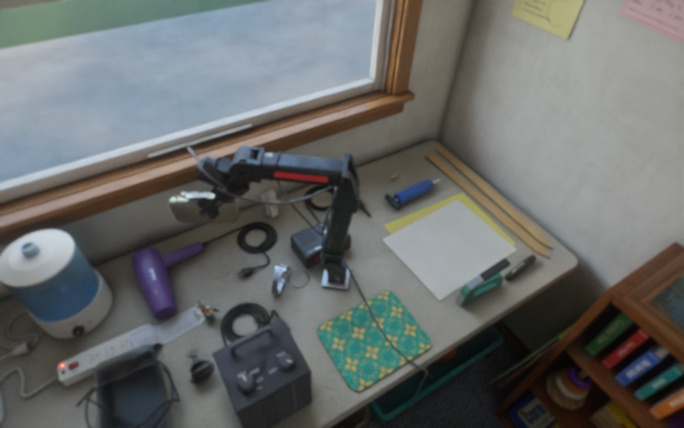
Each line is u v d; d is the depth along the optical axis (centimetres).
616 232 129.2
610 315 130.6
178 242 136.7
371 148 167.2
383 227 144.6
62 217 113.7
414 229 144.2
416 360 112.0
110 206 119.5
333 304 123.0
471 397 177.0
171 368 108.0
